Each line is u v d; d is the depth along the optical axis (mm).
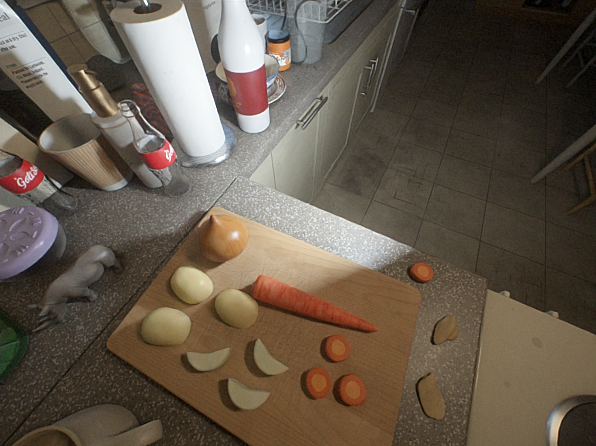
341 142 1418
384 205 1548
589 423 276
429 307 343
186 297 317
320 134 981
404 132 1914
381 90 1822
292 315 321
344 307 324
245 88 459
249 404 252
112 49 718
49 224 355
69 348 327
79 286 329
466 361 307
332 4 963
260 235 386
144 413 288
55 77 383
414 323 312
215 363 273
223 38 400
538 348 324
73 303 359
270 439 256
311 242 402
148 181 456
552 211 1491
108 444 227
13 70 347
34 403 296
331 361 292
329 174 1445
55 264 393
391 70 1860
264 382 282
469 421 287
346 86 1032
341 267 354
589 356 318
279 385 280
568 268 1299
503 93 2155
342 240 402
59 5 588
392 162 1745
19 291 370
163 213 441
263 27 632
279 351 299
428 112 2040
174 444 272
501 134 1872
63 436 270
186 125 436
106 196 465
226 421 264
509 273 1293
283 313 322
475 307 341
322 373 276
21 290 371
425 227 1455
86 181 487
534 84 2217
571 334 332
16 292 370
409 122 1977
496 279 1278
